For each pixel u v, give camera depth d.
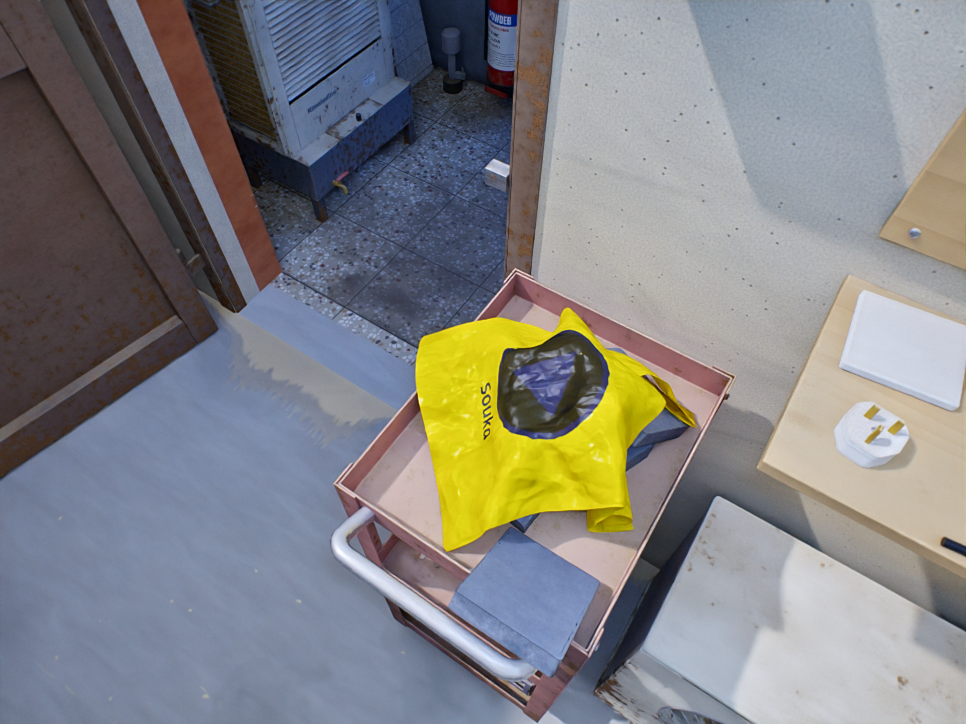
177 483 1.677
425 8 2.543
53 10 1.305
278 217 2.221
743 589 1.001
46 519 1.624
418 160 2.387
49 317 1.550
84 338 1.656
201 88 1.516
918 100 0.557
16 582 1.537
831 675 0.934
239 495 1.659
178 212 1.669
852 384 0.631
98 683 1.417
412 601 0.695
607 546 0.801
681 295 0.878
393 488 0.843
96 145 1.360
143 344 1.774
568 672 0.789
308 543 1.590
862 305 0.671
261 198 2.274
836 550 1.091
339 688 1.411
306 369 1.874
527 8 0.699
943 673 0.935
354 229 2.189
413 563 1.093
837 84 0.585
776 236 0.731
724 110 0.661
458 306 2.004
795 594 0.997
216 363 1.886
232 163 1.700
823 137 0.625
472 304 2.008
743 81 0.630
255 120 1.998
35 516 1.628
